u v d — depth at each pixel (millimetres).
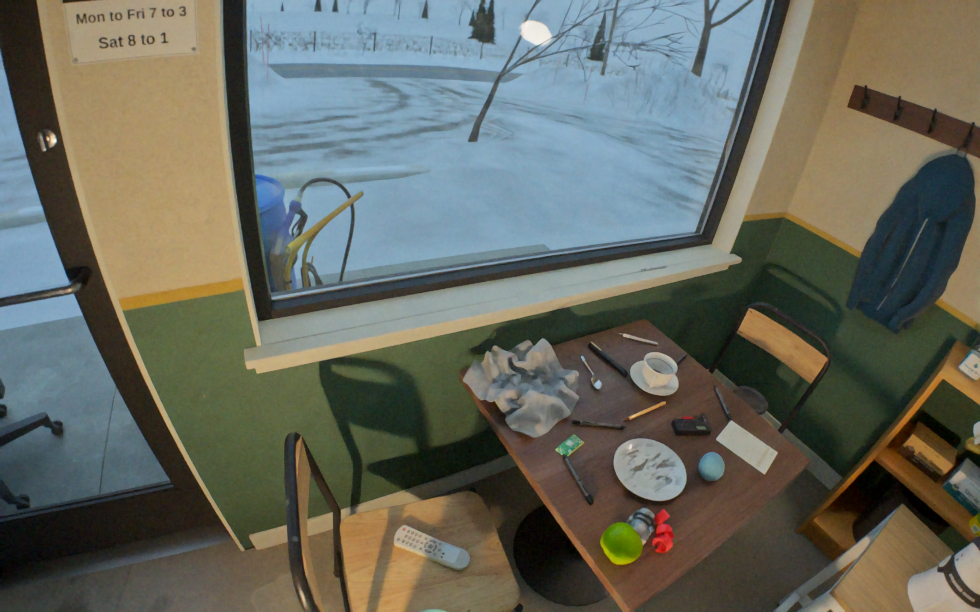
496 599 877
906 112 1245
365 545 942
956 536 1204
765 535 1520
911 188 1227
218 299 787
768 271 1934
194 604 1034
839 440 1689
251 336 867
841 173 1540
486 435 1514
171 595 1033
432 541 962
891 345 1457
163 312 736
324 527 1344
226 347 848
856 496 1560
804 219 1729
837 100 1481
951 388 1242
